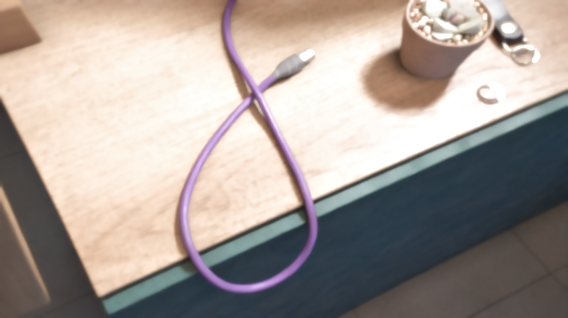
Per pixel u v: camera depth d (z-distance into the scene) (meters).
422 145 0.469
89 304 1.266
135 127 0.461
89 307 1.263
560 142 0.655
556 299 1.339
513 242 1.404
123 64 0.493
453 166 0.506
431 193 0.567
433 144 0.470
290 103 0.483
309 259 0.562
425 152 0.473
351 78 0.501
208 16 0.528
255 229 0.432
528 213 1.273
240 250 0.418
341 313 1.241
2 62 0.486
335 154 0.459
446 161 0.477
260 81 0.493
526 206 1.118
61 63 0.489
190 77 0.491
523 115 0.499
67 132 0.455
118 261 0.403
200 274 0.415
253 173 0.446
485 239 1.351
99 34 0.508
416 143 0.470
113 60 0.495
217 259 0.414
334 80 0.499
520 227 1.426
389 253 0.797
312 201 0.432
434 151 0.474
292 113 0.478
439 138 0.474
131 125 0.462
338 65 0.508
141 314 0.431
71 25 0.511
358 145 0.465
